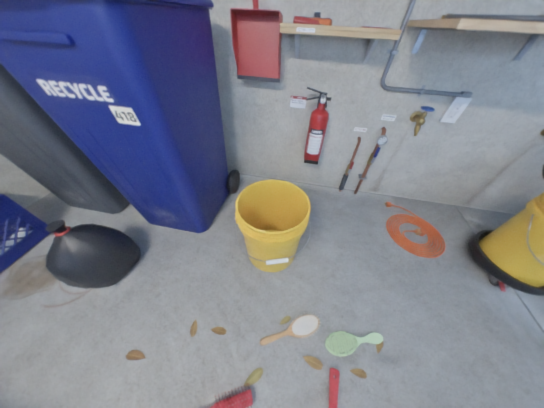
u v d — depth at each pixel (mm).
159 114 546
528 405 609
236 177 1239
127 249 804
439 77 826
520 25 437
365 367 660
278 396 601
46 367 628
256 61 856
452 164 1089
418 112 931
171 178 715
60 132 760
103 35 400
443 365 672
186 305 778
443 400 609
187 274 871
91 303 769
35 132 707
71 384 602
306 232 1070
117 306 765
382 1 703
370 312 787
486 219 1201
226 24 836
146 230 1037
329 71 886
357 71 866
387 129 1021
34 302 764
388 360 676
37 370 622
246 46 831
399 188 1274
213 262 918
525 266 776
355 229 1100
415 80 849
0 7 397
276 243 660
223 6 796
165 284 835
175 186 748
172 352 668
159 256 929
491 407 602
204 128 793
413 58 798
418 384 634
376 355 685
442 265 956
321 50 837
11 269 854
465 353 700
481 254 891
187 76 624
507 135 933
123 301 779
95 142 648
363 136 1072
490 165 1052
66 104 552
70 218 1075
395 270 926
